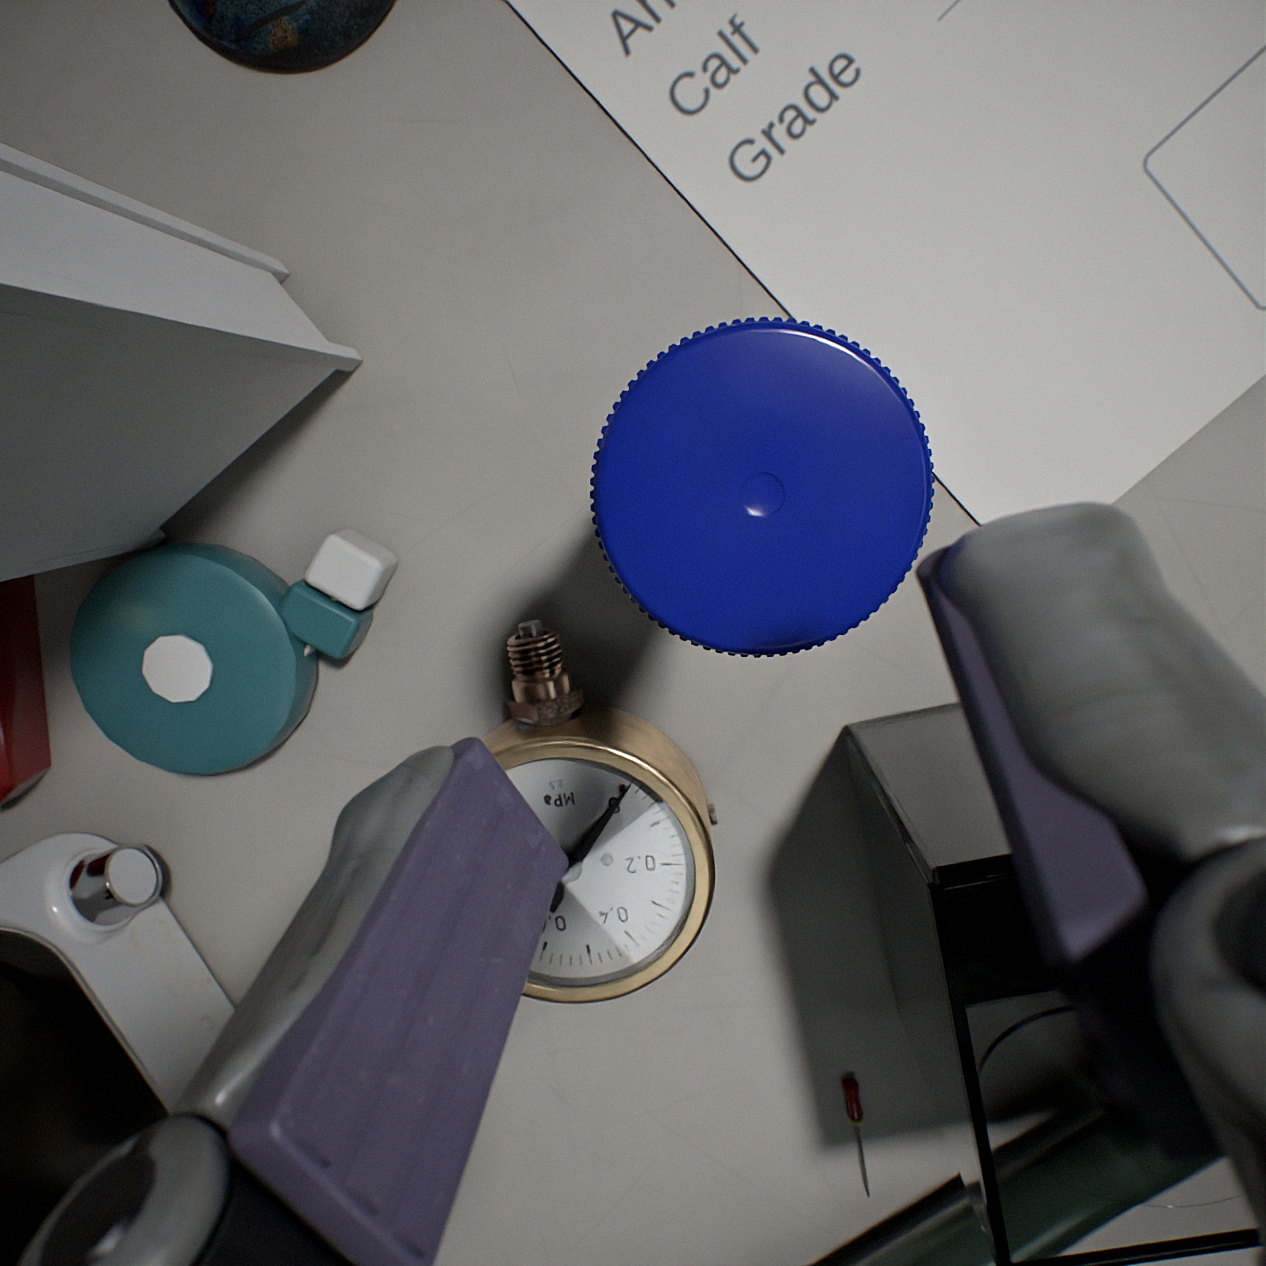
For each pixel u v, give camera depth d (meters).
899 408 0.096
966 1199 0.234
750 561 0.100
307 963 0.060
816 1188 0.250
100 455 0.154
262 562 0.221
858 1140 0.244
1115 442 0.205
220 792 0.234
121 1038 0.213
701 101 0.195
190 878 0.239
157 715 0.213
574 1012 0.242
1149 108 0.191
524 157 0.200
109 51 0.200
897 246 0.199
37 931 0.206
